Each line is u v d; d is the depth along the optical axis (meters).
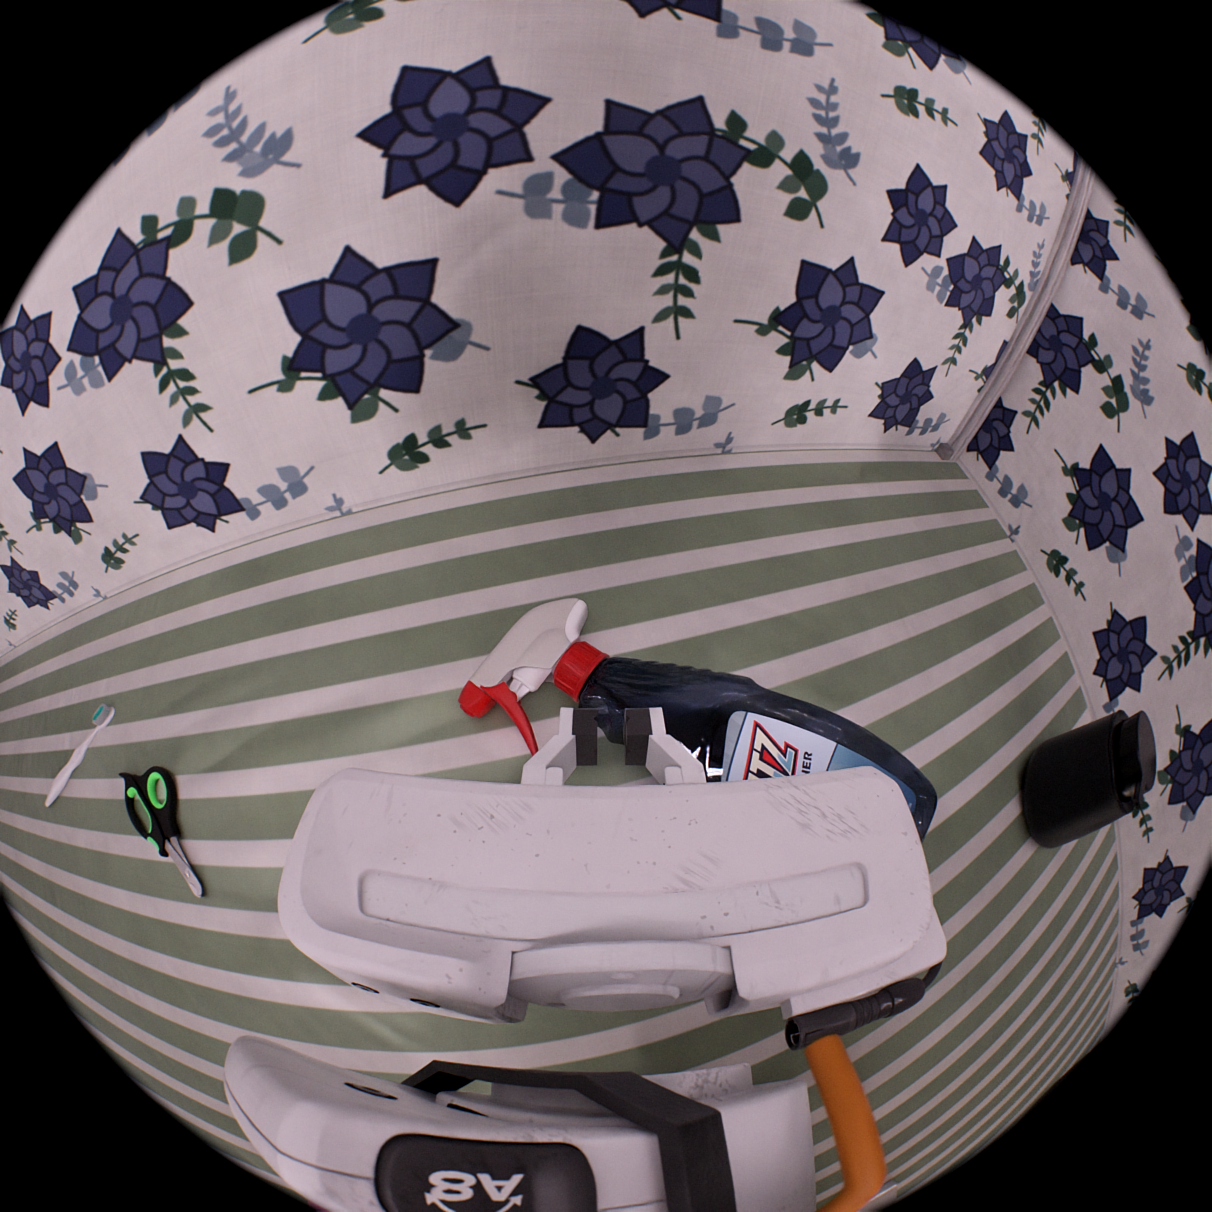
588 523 0.347
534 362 0.276
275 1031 0.137
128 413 0.162
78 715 0.207
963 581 0.360
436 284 0.205
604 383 0.306
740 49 0.081
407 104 0.096
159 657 0.255
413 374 0.254
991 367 0.339
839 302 0.267
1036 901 0.198
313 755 0.243
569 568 0.326
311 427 0.256
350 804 0.122
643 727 0.171
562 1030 0.177
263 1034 0.132
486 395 0.288
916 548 0.372
